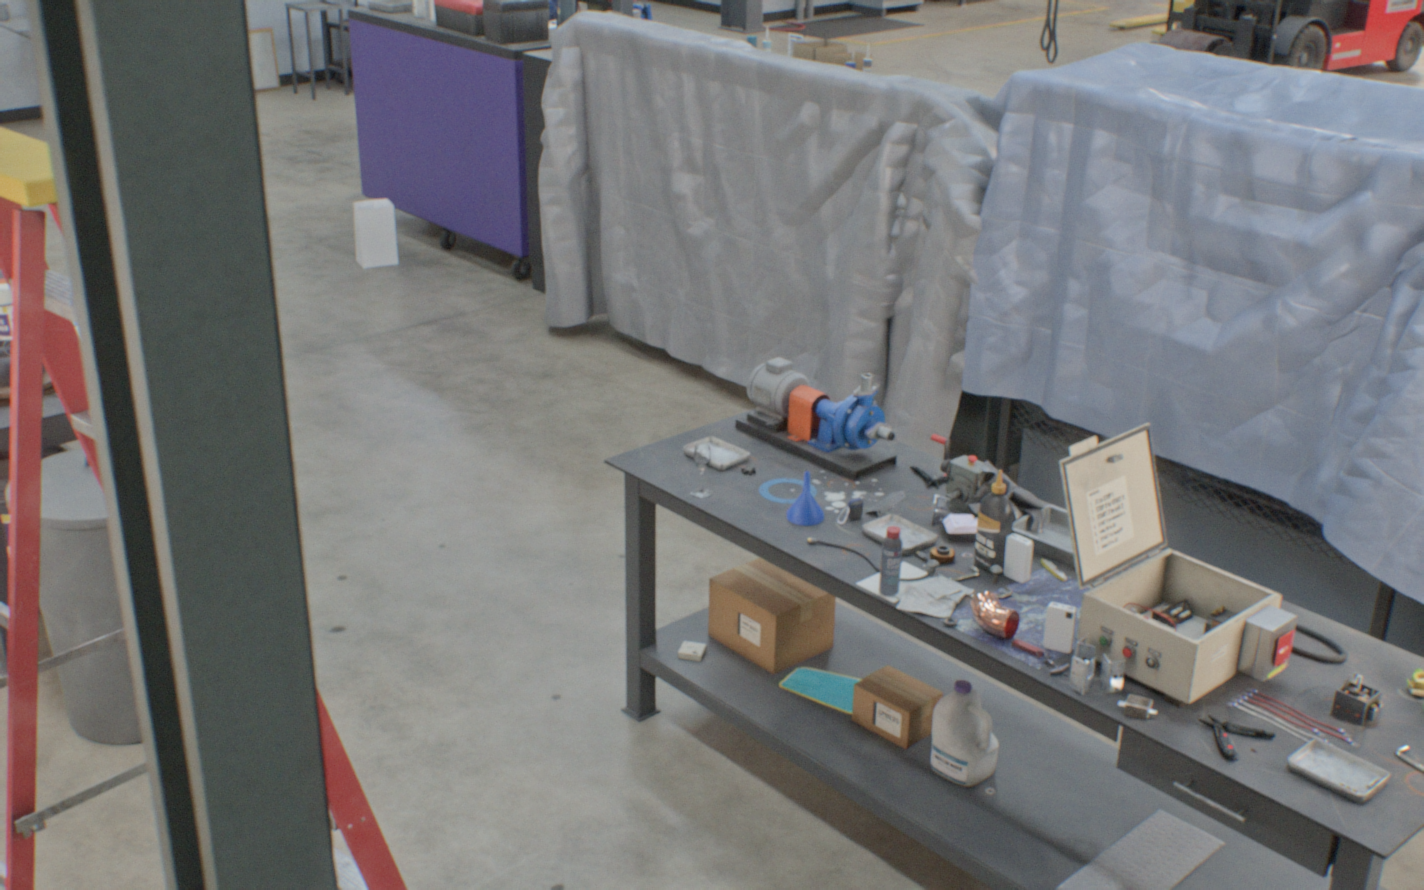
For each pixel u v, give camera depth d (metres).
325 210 10.142
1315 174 4.878
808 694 4.654
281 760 0.849
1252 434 5.319
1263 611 3.575
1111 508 3.695
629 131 7.410
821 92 6.427
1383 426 4.782
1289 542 5.564
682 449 4.730
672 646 4.889
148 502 0.830
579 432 7.000
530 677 5.182
